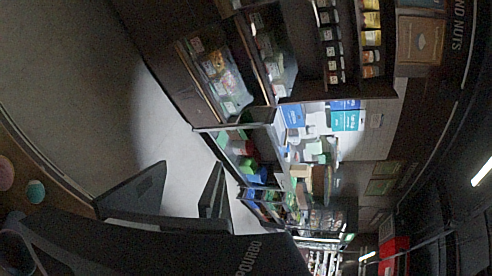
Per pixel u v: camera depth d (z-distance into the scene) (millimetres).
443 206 1639
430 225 2054
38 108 499
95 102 883
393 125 1602
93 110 873
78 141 774
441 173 1814
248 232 2898
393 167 2083
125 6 808
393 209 2940
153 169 102
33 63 412
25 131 422
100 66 884
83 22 669
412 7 699
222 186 103
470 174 1156
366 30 1023
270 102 1461
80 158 782
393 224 2769
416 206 2770
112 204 56
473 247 715
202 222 55
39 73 469
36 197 131
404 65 1096
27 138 394
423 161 1800
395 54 901
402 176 2151
